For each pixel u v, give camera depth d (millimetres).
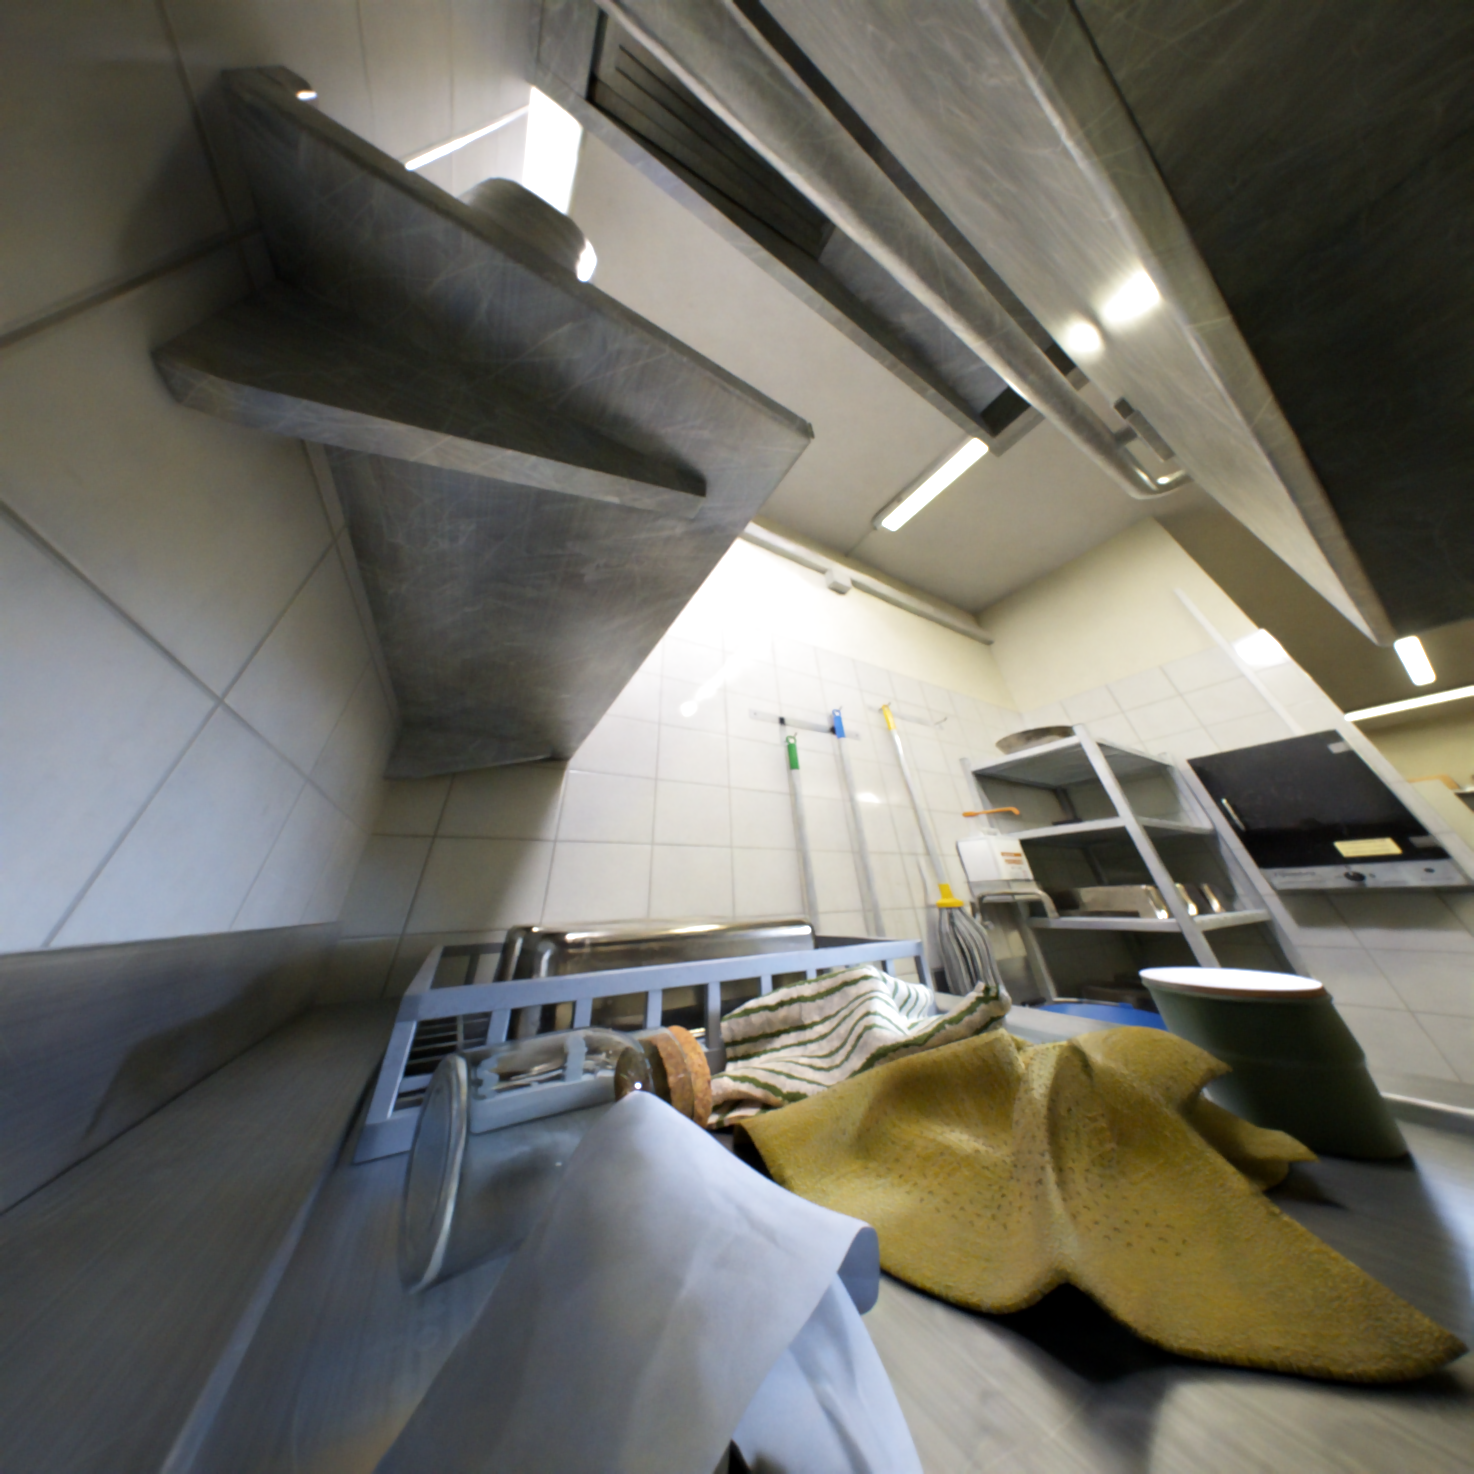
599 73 486
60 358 140
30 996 174
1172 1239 164
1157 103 354
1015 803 1830
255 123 174
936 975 1159
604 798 948
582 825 896
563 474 266
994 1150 215
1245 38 328
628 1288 84
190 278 175
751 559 1750
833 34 214
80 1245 166
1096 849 1914
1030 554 2264
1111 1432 108
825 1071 289
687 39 158
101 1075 225
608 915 838
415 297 225
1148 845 1209
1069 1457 103
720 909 957
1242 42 329
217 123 169
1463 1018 1150
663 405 277
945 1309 141
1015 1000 1260
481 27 352
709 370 265
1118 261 145
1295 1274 145
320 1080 324
